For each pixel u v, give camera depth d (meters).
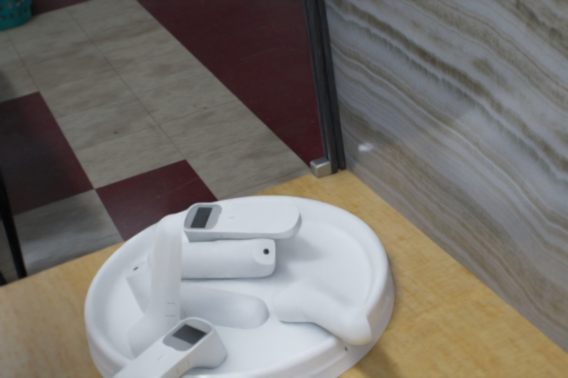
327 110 1.140
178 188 2.973
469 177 0.911
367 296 0.938
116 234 2.795
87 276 1.068
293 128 3.209
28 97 3.746
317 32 1.090
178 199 2.916
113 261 1.023
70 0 4.697
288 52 3.766
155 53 3.952
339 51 1.088
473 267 0.967
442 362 0.870
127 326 0.954
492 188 0.879
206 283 0.997
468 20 0.820
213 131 3.273
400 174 1.051
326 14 1.086
